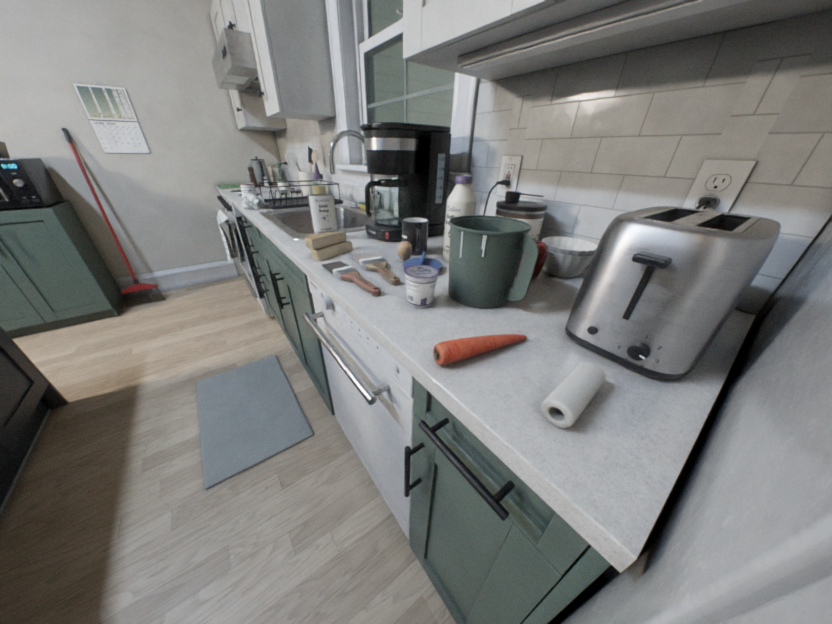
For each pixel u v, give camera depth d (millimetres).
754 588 108
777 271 489
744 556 116
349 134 1173
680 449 277
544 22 453
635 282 344
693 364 355
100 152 2069
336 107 1553
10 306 1853
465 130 918
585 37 450
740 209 503
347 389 926
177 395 1514
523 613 418
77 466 1157
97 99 1950
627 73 571
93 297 2081
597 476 253
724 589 118
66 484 1092
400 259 779
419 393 483
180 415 1398
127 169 2190
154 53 2018
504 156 842
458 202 678
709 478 222
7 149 1818
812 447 122
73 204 2098
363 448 994
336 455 1227
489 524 422
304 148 2162
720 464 220
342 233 827
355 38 1383
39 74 1769
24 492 1060
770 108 444
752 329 540
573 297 582
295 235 986
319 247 758
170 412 1413
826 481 100
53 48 1759
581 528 234
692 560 157
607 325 384
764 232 302
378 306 535
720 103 485
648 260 306
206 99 2286
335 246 791
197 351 1855
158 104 2140
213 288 2727
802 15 396
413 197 986
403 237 800
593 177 676
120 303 2357
